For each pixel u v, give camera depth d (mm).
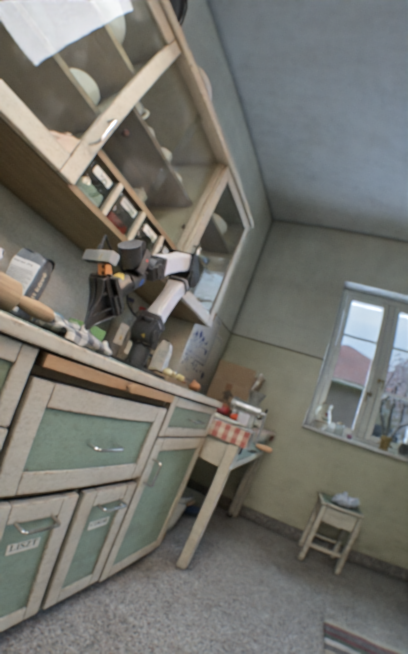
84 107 595
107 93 738
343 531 1747
